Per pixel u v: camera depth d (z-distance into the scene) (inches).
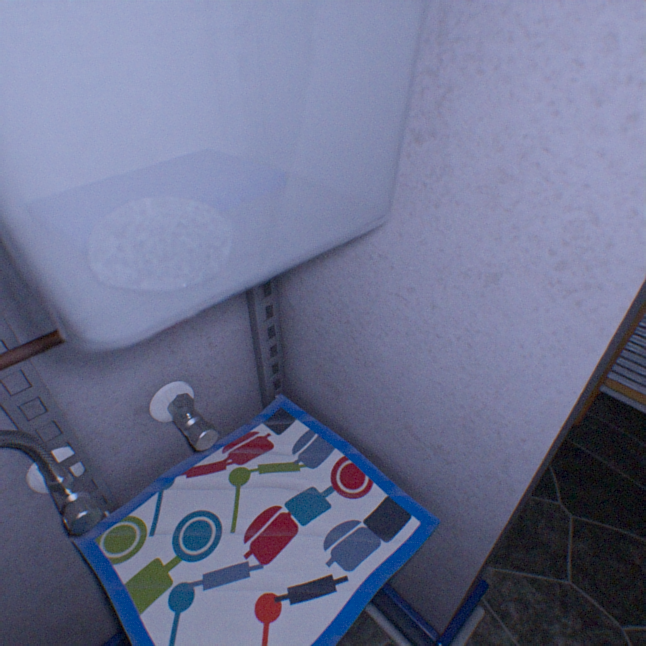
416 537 17.58
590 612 28.68
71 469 16.83
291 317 20.37
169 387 18.75
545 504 34.73
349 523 18.23
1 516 15.97
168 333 17.58
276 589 16.03
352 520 18.35
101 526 17.88
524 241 10.40
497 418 13.71
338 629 15.11
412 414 16.92
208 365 20.08
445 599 22.15
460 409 14.78
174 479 19.62
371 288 15.29
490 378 13.17
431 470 17.73
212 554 17.04
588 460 37.83
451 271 12.41
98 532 17.67
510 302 11.46
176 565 16.75
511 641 27.50
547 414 12.22
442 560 20.50
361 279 15.46
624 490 35.55
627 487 35.75
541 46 8.31
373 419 19.20
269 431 22.02
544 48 8.29
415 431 17.30
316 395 22.16
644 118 7.68
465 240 11.60
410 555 17.12
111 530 17.76
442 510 18.50
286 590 16.03
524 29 8.39
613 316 9.67
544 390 11.93
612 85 7.79
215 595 15.92
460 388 14.32
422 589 23.62
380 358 16.78
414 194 12.12
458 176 10.89
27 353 12.59
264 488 19.22
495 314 11.98
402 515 18.26
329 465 20.42
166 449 20.69
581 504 34.67
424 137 11.07
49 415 14.70
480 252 11.43
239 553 17.05
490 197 10.52
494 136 9.77
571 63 8.09
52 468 14.53
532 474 13.70
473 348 13.13
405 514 18.26
